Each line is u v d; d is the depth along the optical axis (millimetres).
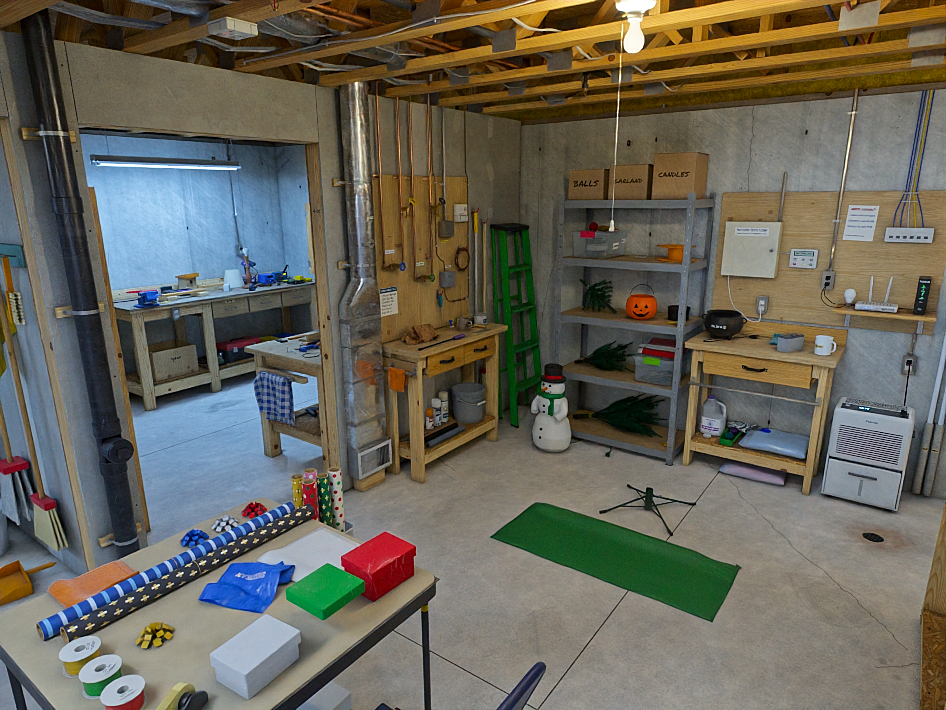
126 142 5310
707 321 3924
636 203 3846
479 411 4348
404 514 3495
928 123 3275
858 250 3579
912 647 2439
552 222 4742
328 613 1453
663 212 4220
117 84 2393
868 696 2203
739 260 3896
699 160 3695
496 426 4499
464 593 2795
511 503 3610
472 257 4464
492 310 4782
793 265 3777
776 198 3774
